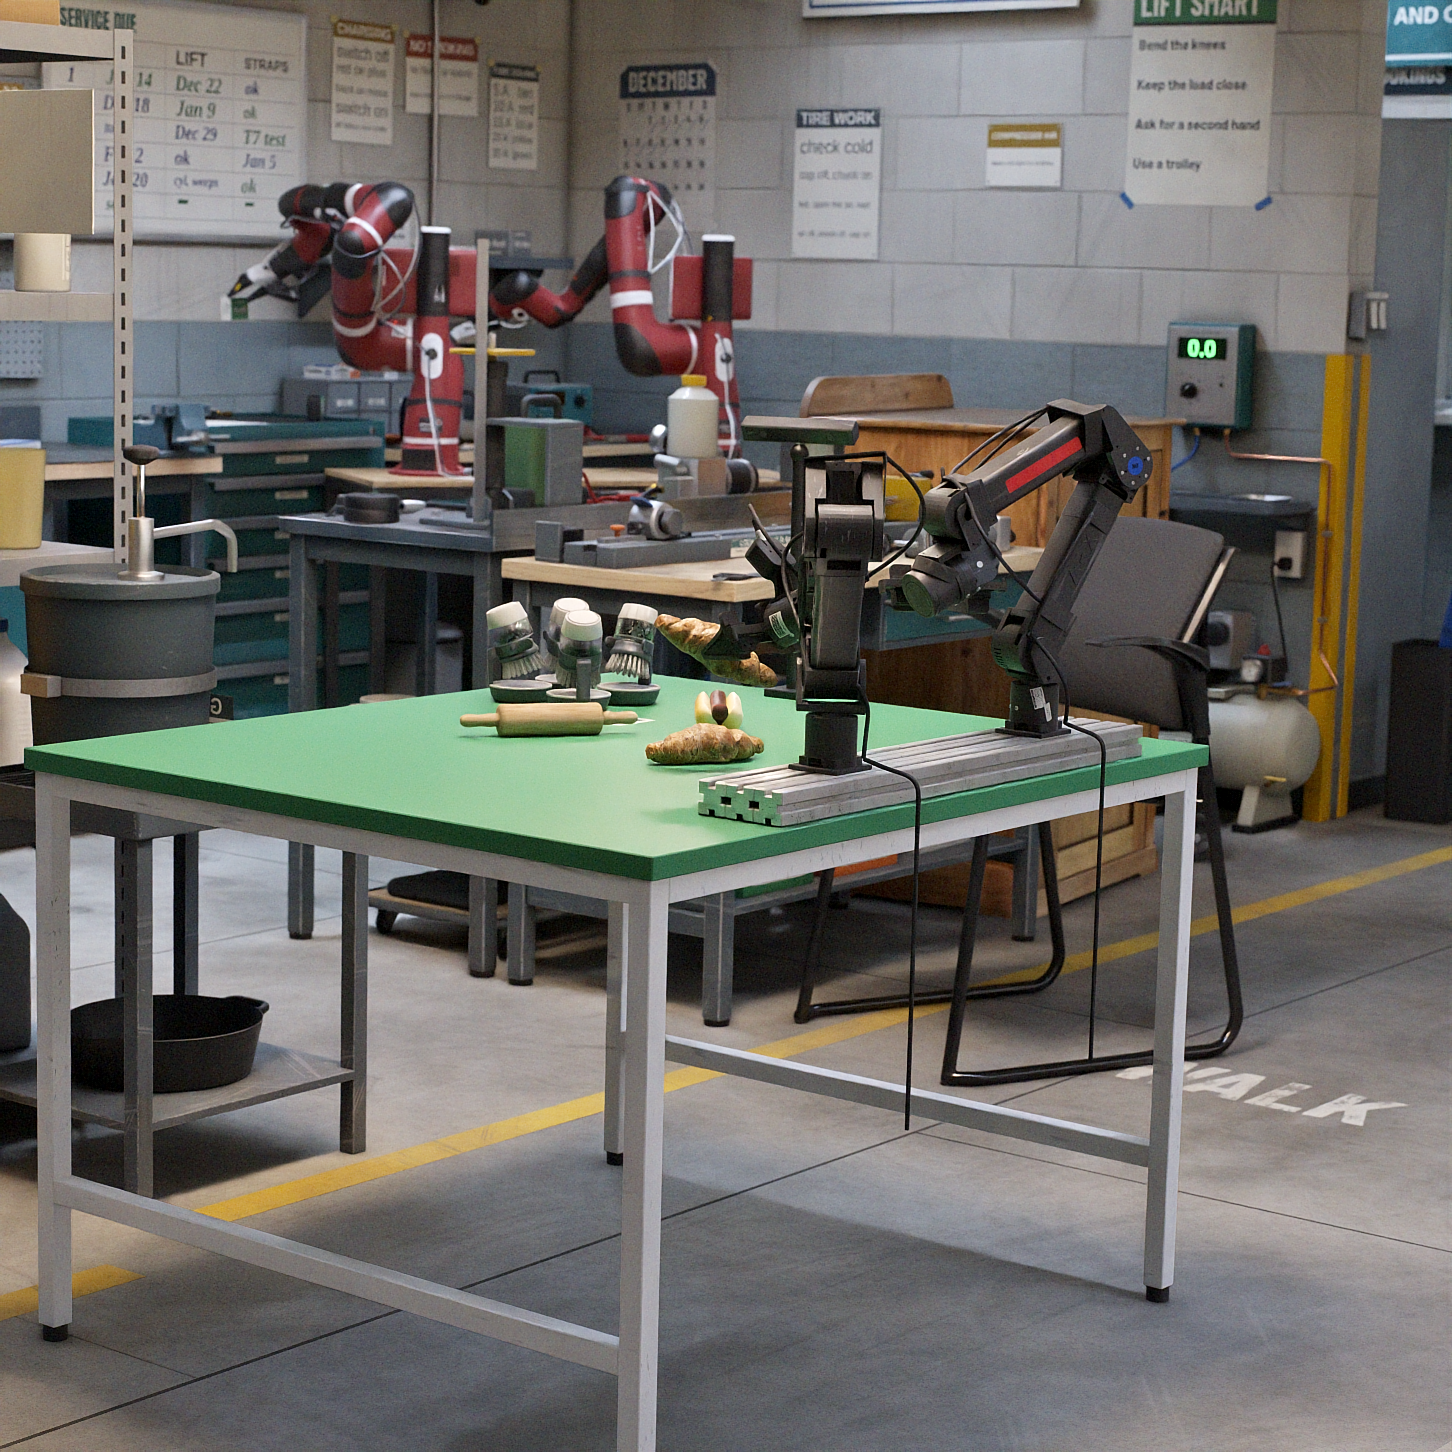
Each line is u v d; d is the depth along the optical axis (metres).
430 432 7.878
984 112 8.632
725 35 9.144
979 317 8.705
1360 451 8.162
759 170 9.116
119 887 5.117
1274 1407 3.933
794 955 6.459
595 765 3.933
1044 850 6.129
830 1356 4.078
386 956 6.351
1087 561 3.997
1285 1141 5.154
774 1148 5.037
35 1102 4.710
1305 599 8.178
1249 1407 3.931
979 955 6.504
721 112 9.180
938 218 8.756
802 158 9.012
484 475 6.226
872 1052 5.673
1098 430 3.965
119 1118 4.609
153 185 8.258
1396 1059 5.719
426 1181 4.806
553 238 9.537
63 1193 4.008
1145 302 8.383
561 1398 3.901
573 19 9.485
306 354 8.780
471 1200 4.715
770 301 9.137
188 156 8.341
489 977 6.187
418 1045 5.638
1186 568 5.649
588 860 3.391
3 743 5.014
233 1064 4.803
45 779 3.952
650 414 9.449
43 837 3.965
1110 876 7.240
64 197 4.457
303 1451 3.705
